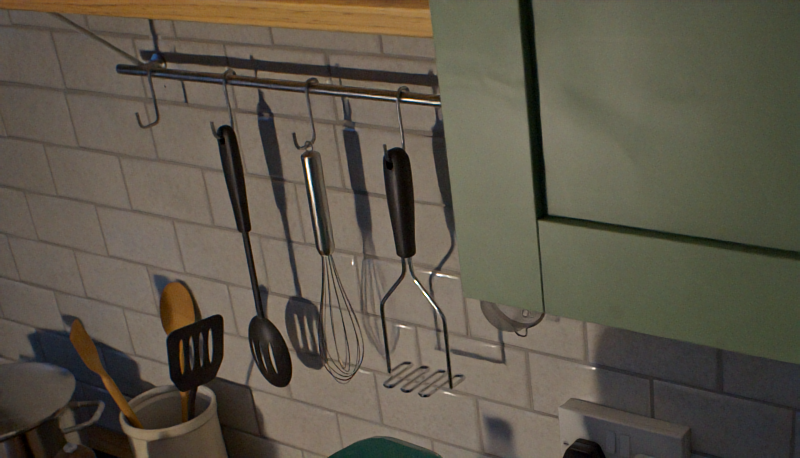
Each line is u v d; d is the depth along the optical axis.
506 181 0.789
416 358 1.380
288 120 1.321
